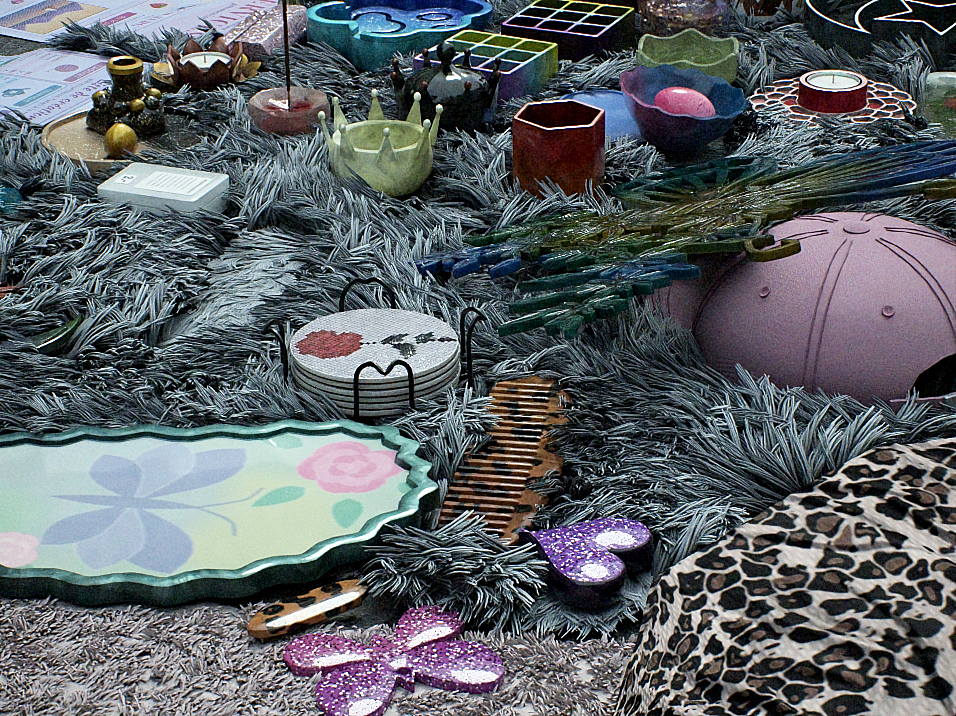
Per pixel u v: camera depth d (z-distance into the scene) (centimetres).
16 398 129.4
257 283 148.3
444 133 165.8
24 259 149.1
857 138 165.4
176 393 130.3
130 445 125.0
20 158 165.4
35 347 136.7
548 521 117.6
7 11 205.5
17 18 203.6
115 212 153.7
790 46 184.3
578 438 125.2
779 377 129.8
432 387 129.5
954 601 109.0
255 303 145.5
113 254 148.4
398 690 106.7
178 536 116.8
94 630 111.8
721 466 121.1
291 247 153.7
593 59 181.8
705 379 130.5
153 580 112.7
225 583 112.7
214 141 167.0
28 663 109.2
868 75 180.9
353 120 170.3
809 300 129.4
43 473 122.9
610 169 161.7
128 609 112.8
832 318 128.4
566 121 160.6
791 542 114.3
